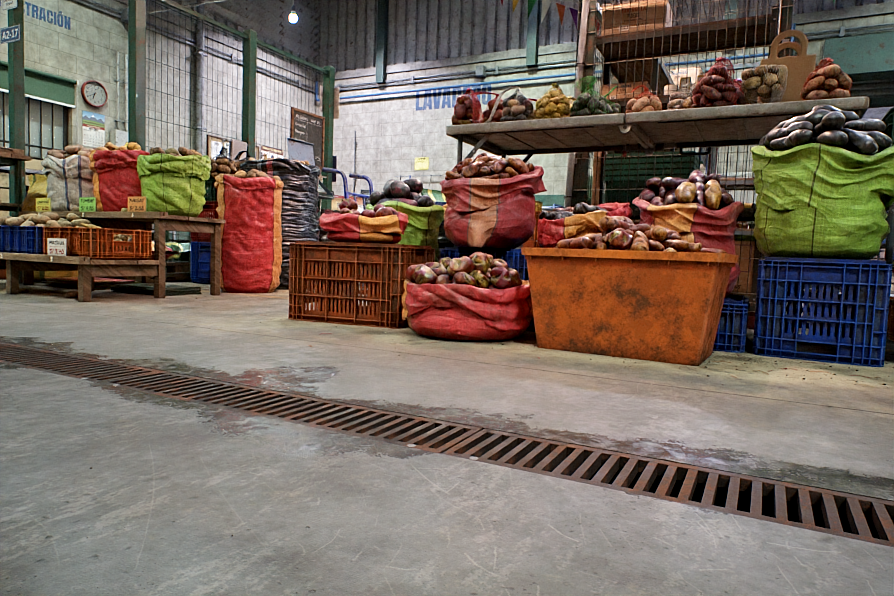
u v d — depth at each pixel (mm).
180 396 1171
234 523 641
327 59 10736
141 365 1447
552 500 734
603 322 1849
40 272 4035
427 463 847
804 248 1928
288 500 705
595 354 1879
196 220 3377
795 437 1046
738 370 1690
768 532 668
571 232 2212
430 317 2037
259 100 9575
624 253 1768
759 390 1429
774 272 1968
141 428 957
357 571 555
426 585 536
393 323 2340
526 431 1021
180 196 3356
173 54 8170
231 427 980
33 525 620
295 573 547
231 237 3737
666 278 1733
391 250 2311
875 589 558
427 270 2068
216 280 3553
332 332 2152
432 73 9657
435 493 742
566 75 8591
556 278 1901
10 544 580
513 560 586
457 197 2439
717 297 1798
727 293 2180
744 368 1727
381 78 9960
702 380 1526
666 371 1632
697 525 679
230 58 8966
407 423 1045
